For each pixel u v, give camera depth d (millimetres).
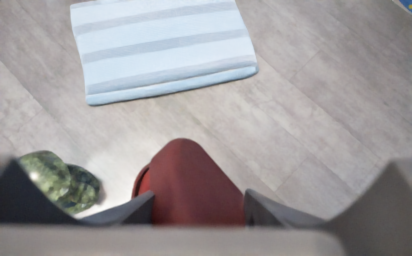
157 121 380
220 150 373
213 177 153
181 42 387
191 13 396
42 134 369
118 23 387
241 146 376
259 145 377
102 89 367
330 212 358
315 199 361
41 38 406
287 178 367
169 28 389
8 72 390
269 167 370
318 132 386
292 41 423
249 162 371
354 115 395
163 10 395
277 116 390
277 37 424
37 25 412
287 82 404
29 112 376
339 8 443
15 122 371
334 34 430
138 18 390
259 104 393
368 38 431
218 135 379
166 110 385
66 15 418
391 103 403
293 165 372
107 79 370
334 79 409
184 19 393
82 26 387
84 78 386
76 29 387
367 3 448
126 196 352
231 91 397
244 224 147
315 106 396
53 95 384
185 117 383
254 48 417
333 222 59
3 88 383
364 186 369
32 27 410
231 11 405
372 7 447
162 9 396
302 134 384
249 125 384
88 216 90
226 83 400
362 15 442
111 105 383
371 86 409
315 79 408
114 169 360
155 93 377
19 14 415
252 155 373
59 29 411
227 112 388
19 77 389
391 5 450
